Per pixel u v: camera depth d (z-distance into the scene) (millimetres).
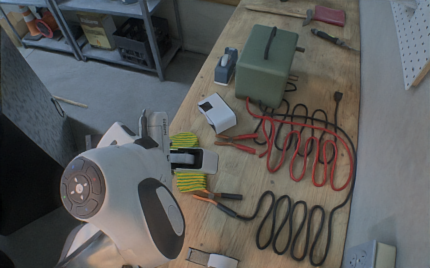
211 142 811
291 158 773
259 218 682
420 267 314
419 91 470
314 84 928
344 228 654
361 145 754
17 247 1448
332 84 927
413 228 368
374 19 908
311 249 624
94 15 1923
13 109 1008
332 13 1168
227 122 786
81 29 2362
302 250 631
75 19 2512
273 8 1154
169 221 309
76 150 1775
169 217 318
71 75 2264
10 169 1114
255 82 793
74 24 2518
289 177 741
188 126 845
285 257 624
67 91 2158
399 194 450
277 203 694
